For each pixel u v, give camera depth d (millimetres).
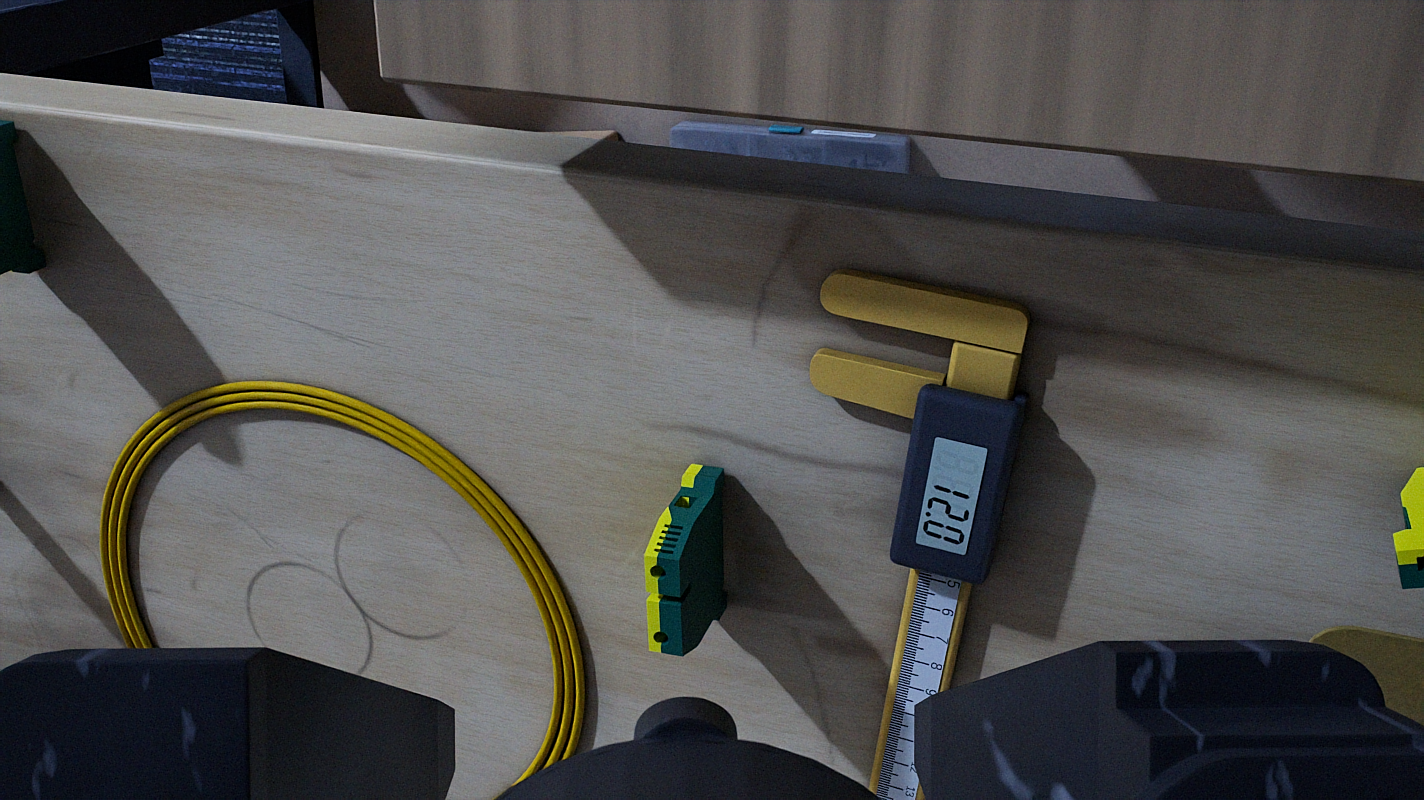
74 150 430
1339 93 270
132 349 458
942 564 376
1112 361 349
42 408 484
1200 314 337
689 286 380
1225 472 352
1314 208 892
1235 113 278
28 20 809
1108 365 350
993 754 180
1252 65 273
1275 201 898
